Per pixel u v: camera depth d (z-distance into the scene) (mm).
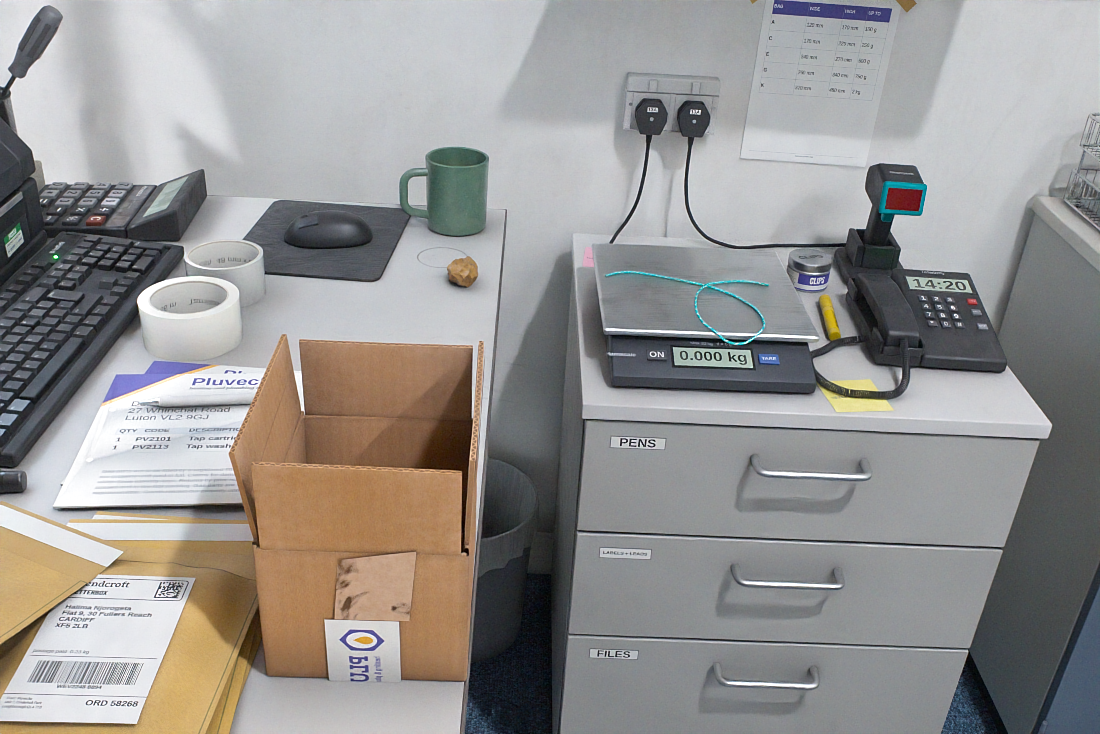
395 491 635
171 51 1670
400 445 807
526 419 2008
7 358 1009
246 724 677
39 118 1722
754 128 1729
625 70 1685
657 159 1757
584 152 1752
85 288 1163
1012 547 1807
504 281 1867
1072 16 1644
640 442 1338
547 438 2030
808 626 1492
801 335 1366
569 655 1519
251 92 1702
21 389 973
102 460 905
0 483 859
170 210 1304
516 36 1659
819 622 1489
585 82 1695
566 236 1825
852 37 1657
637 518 1398
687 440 1337
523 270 1857
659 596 1465
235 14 1642
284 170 1766
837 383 1382
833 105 1710
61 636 689
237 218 1398
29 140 1740
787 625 1491
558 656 1688
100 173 1768
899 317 1431
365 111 1717
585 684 1548
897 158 1757
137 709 639
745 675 1539
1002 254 1842
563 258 1845
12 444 901
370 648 699
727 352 1362
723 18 1646
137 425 954
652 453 1347
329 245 1314
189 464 906
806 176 1772
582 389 1337
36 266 1179
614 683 1547
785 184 1779
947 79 1692
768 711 1576
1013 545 1803
